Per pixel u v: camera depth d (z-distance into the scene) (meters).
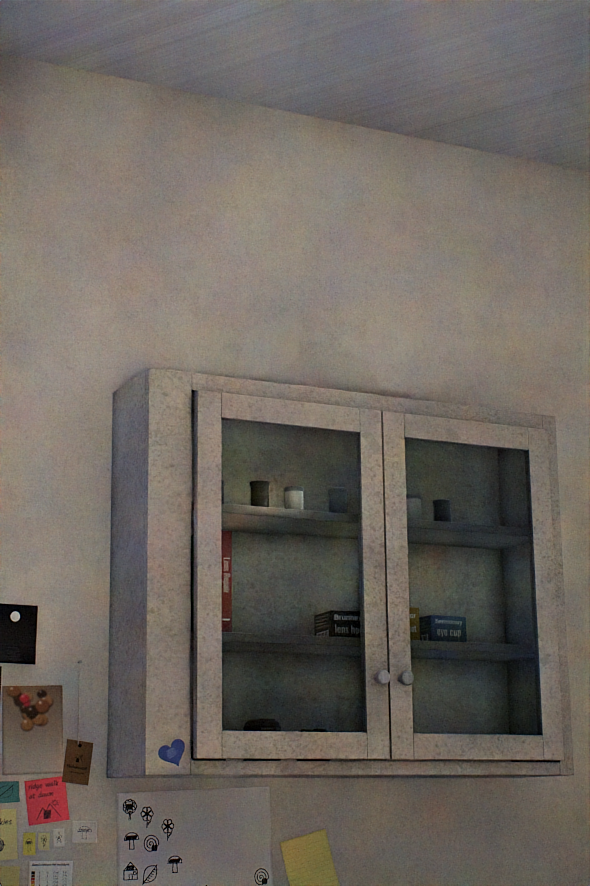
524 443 2.851
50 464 2.650
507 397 3.099
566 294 3.219
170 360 2.790
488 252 3.154
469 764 2.680
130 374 2.750
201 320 2.834
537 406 3.127
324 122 3.044
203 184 2.896
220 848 2.638
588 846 2.962
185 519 2.543
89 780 2.565
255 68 2.837
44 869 2.501
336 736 2.560
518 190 3.221
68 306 2.725
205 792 2.647
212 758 2.474
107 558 2.659
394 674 2.632
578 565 3.089
